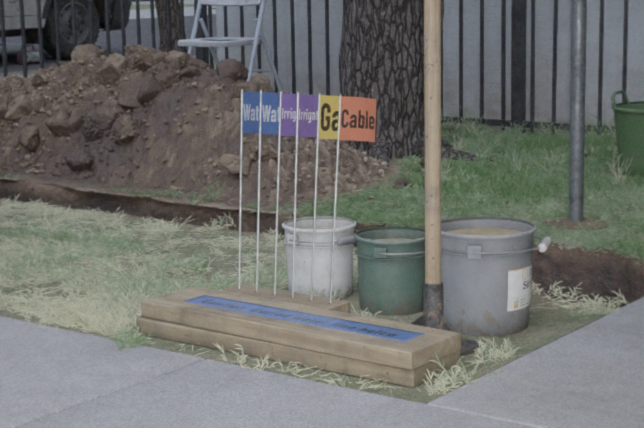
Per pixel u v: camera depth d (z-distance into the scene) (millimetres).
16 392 2673
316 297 3194
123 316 3125
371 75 5887
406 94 5913
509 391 2622
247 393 2640
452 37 7111
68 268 3705
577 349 2898
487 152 5689
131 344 2978
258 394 2632
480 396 2595
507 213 4508
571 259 4038
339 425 2445
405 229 3398
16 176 5569
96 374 2783
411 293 3266
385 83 5885
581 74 4267
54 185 5406
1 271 3696
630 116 5226
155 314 3114
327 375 2783
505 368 2771
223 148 5212
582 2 4226
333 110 3157
